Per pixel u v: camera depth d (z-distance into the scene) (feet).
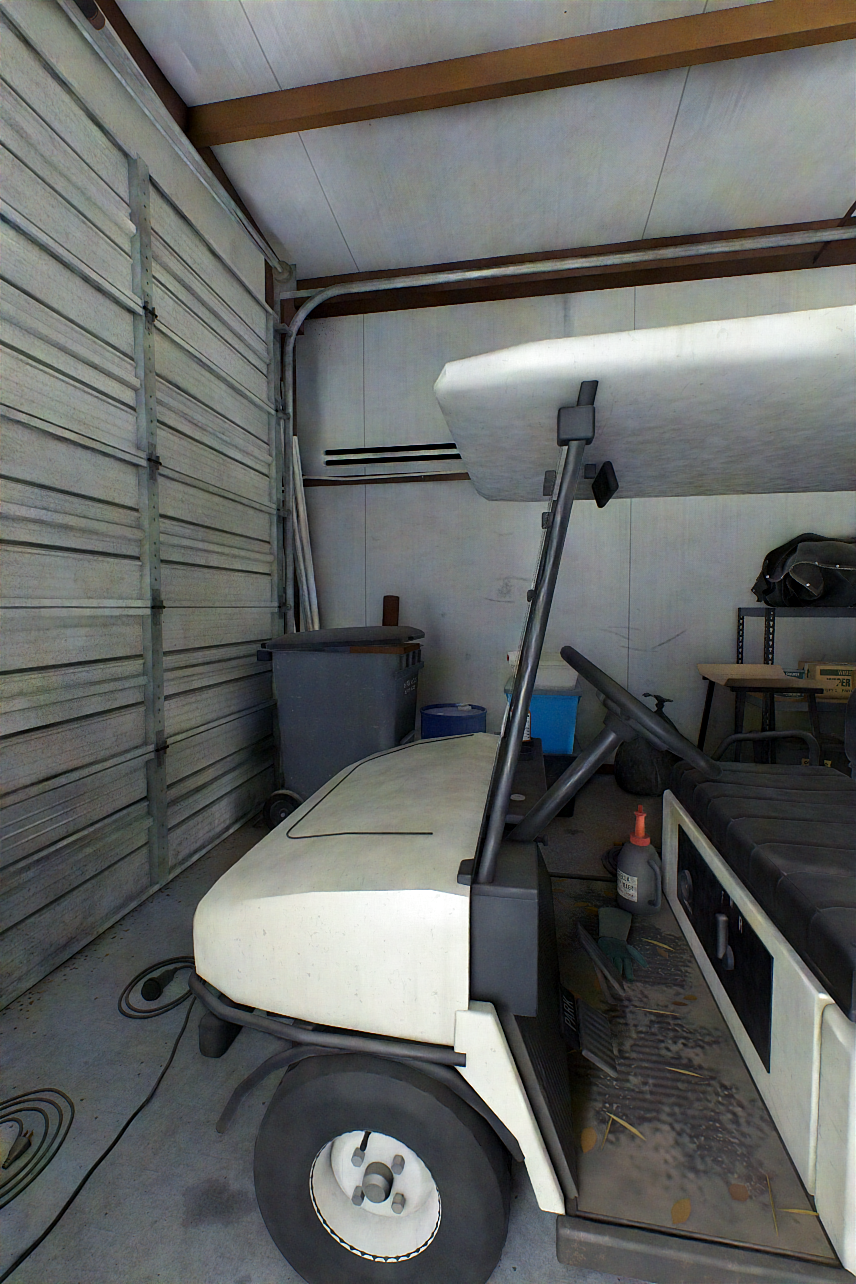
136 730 7.567
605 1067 3.472
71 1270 3.367
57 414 6.246
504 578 13.516
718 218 11.273
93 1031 5.264
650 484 5.000
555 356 2.667
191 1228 3.594
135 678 7.414
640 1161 3.077
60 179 6.266
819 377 2.704
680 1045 3.889
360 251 12.346
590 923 5.389
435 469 13.713
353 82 8.680
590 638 13.223
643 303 12.612
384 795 4.254
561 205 10.974
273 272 11.343
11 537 5.706
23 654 5.853
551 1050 3.423
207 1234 3.559
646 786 11.523
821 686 8.404
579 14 7.764
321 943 2.963
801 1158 2.984
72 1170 3.965
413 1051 2.863
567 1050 3.847
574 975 4.630
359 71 8.599
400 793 4.244
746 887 3.839
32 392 5.929
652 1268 2.649
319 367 14.067
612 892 5.969
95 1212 3.690
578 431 2.747
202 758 9.107
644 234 11.767
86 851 6.649
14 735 5.787
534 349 2.685
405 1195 3.175
